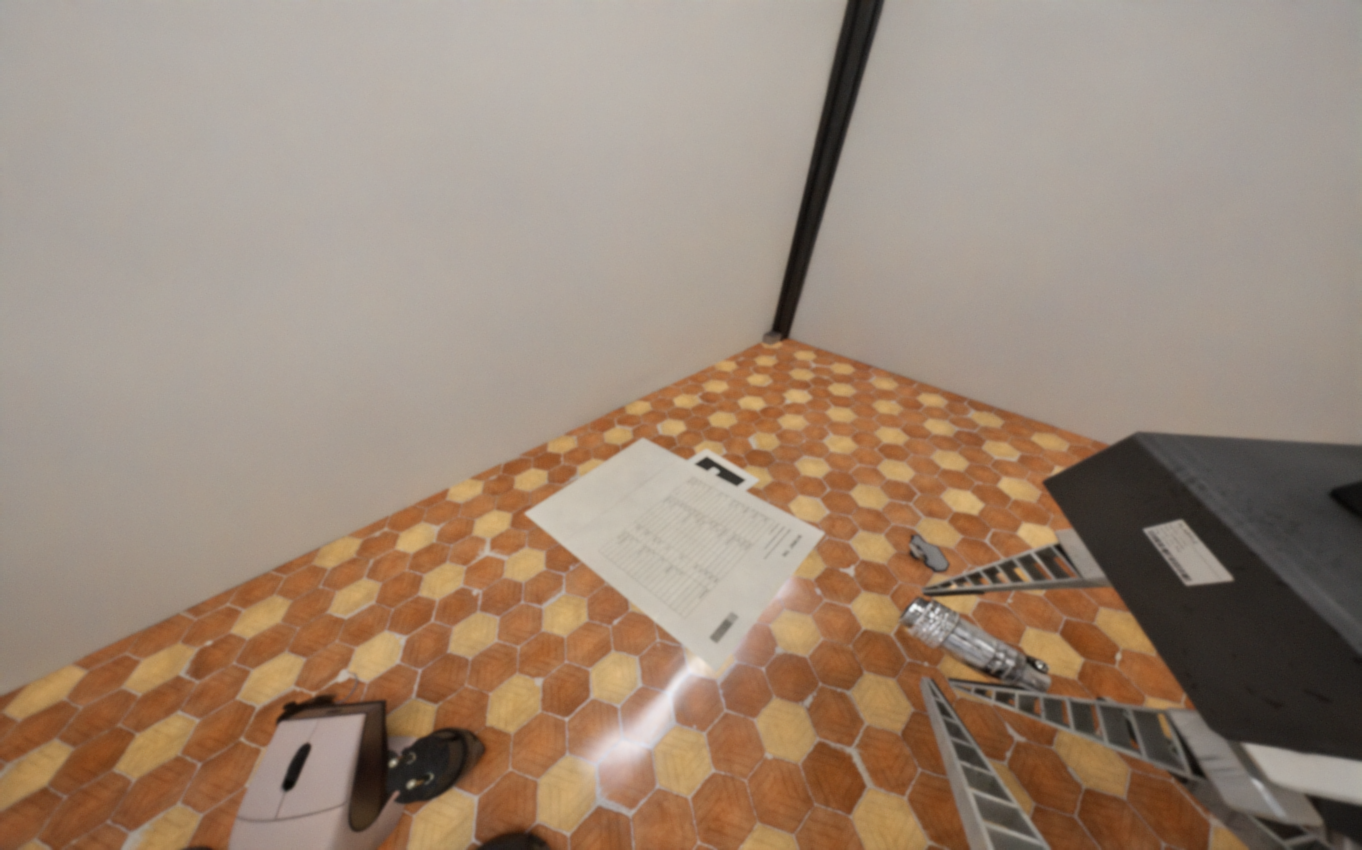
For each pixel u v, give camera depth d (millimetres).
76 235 203
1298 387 385
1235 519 64
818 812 256
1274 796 103
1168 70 323
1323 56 279
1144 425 490
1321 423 390
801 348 775
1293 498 66
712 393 653
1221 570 64
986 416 587
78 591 307
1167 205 368
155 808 264
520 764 278
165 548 328
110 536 297
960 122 428
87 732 299
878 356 691
